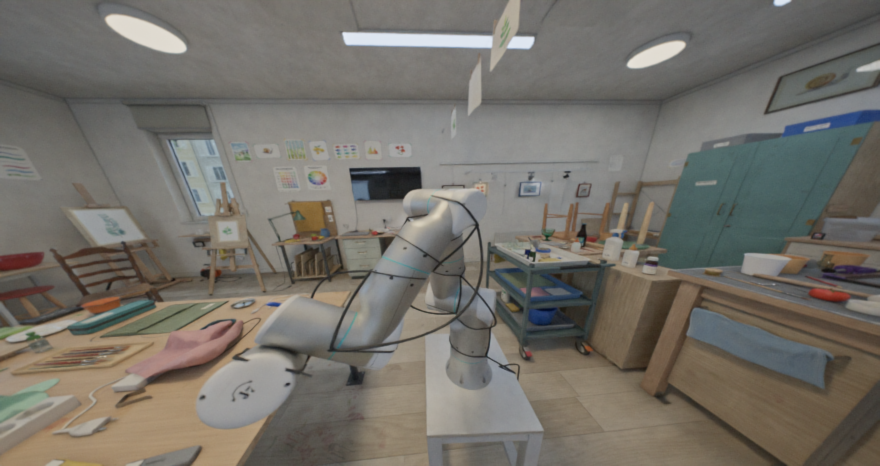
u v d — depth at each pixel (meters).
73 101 2.318
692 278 0.829
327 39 1.597
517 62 1.937
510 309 1.568
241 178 2.720
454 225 0.386
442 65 1.947
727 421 0.813
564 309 1.643
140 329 0.767
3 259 1.656
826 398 0.609
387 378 1.195
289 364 0.276
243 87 2.206
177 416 0.452
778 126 1.965
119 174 2.595
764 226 1.798
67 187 2.290
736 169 1.929
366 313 0.340
